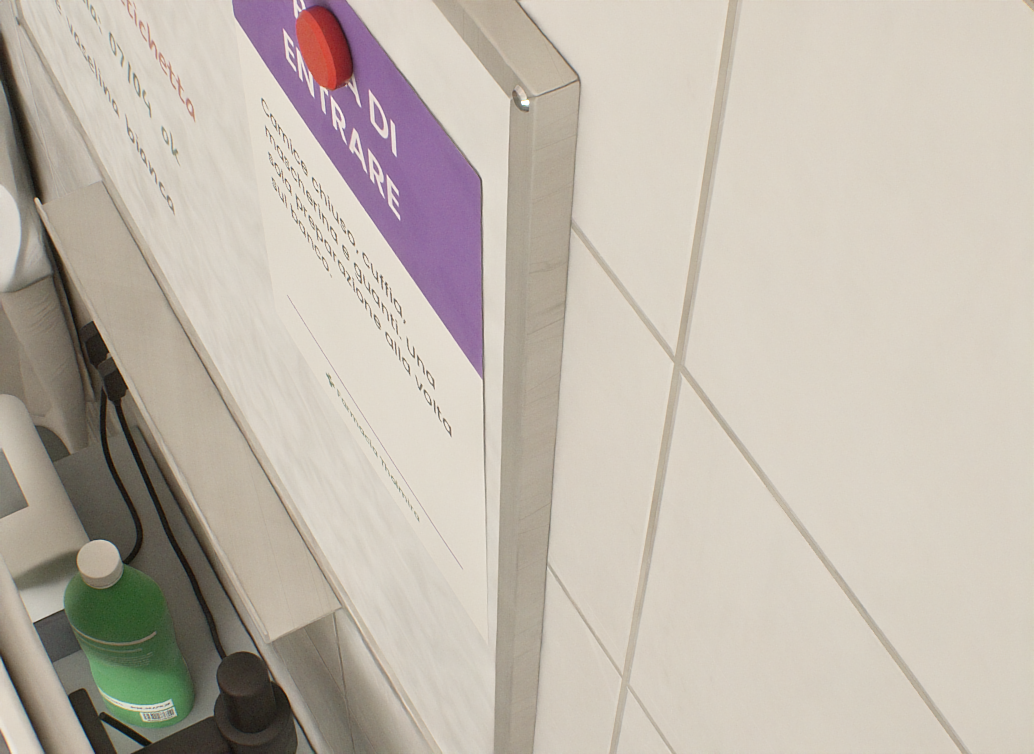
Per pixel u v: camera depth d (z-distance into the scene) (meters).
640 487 0.553
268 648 1.579
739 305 0.438
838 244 0.381
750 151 0.400
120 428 1.977
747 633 0.522
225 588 1.685
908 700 0.441
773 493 0.465
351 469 0.879
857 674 0.463
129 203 1.181
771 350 0.432
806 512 0.452
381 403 0.762
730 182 0.415
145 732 1.591
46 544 1.505
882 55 0.335
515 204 0.508
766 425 0.452
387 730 1.180
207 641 1.646
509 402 0.589
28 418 1.599
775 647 0.507
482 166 0.532
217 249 0.961
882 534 0.418
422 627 0.884
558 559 0.663
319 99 0.656
